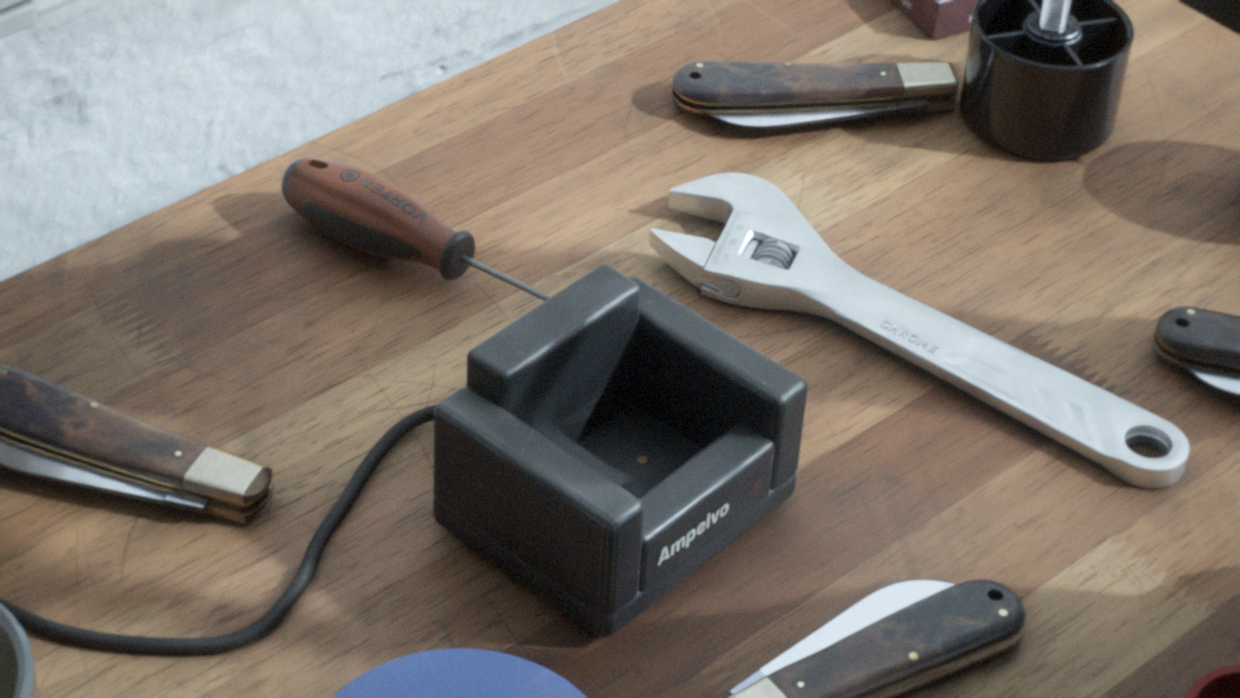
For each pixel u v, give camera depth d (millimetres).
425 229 906
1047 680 787
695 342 818
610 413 841
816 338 903
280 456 846
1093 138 985
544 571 789
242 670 776
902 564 822
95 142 1021
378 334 895
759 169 976
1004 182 977
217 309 901
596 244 937
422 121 989
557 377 806
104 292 905
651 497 787
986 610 789
